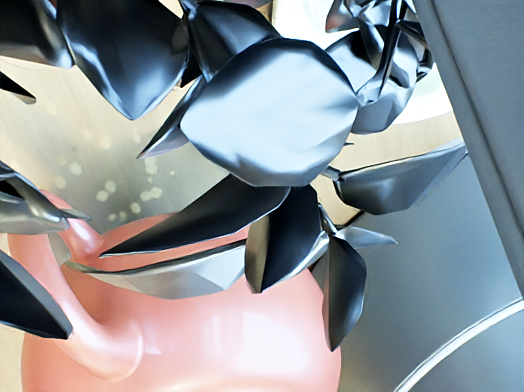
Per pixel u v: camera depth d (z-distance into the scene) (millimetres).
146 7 132
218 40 139
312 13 348
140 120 369
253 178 115
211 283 215
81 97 355
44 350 343
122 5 131
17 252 313
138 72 129
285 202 191
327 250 203
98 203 386
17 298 159
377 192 208
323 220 202
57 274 311
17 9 184
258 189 183
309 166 120
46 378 341
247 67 115
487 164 50
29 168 366
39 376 344
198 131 112
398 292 411
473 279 400
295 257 183
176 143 207
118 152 374
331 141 123
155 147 206
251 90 115
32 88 346
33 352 348
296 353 342
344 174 199
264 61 116
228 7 141
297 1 338
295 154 119
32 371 348
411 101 374
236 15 141
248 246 194
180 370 328
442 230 413
